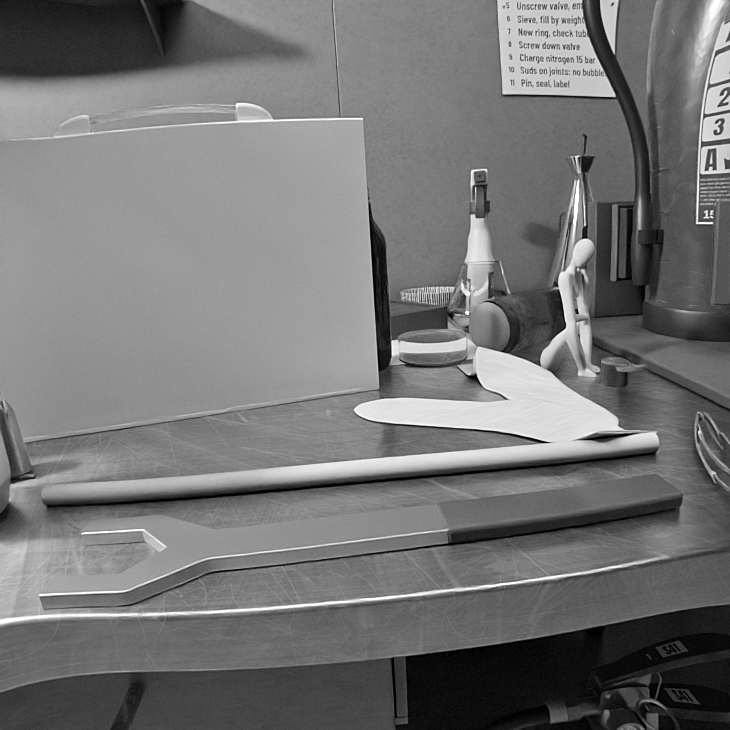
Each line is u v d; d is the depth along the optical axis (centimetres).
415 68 82.6
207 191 41.8
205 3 77.5
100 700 29.3
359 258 46.7
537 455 32.2
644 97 85.9
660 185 56.0
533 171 88.2
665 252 57.0
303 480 31.5
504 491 30.0
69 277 40.2
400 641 22.6
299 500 30.5
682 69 50.6
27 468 35.5
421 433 39.0
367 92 83.2
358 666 29.7
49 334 40.7
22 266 38.9
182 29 78.3
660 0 53.2
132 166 39.7
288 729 30.8
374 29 80.5
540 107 85.5
